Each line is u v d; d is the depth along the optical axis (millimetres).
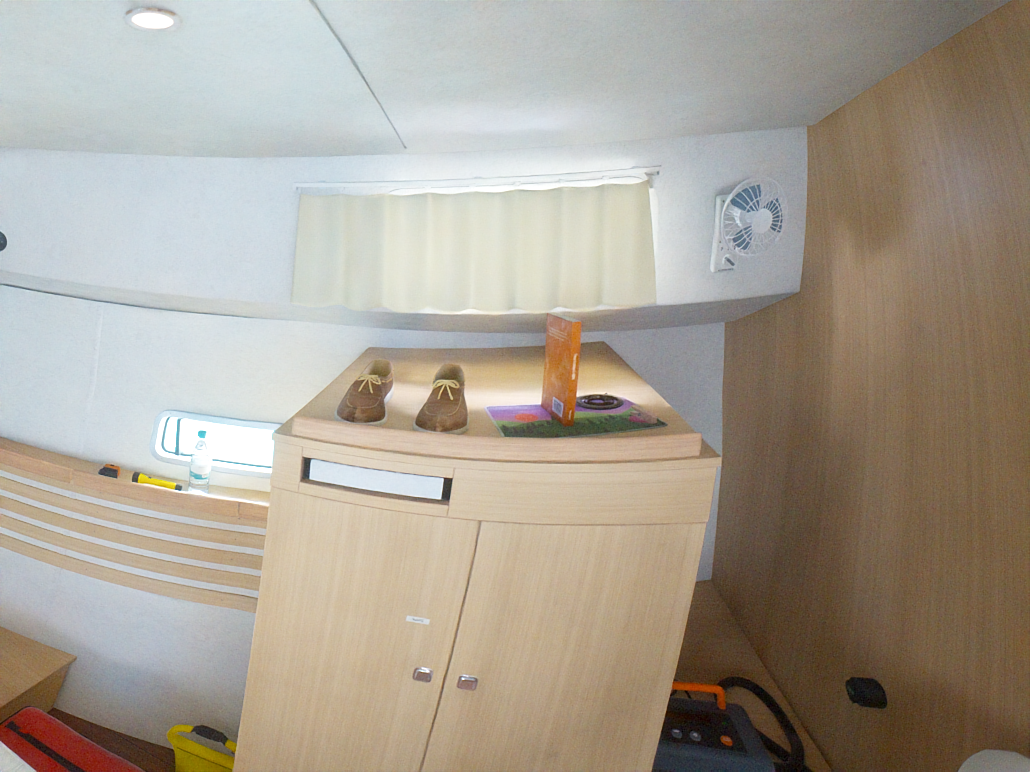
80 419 1533
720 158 811
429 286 1074
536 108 804
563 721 329
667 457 444
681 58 559
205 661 1010
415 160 1161
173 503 1223
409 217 1088
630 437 490
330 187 1254
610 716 300
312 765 461
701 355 1015
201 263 1383
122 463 1437
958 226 281
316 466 728
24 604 1196
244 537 1245
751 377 798
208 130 1140
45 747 632
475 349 1294
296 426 765
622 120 810
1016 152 207
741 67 542
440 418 713
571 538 472
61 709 909
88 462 1443
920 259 341
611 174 912
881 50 389
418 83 762
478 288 1012
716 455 403
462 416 725
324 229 1181
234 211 1367
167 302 1529
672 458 439
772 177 737
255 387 1484
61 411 1557
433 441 645
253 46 705
